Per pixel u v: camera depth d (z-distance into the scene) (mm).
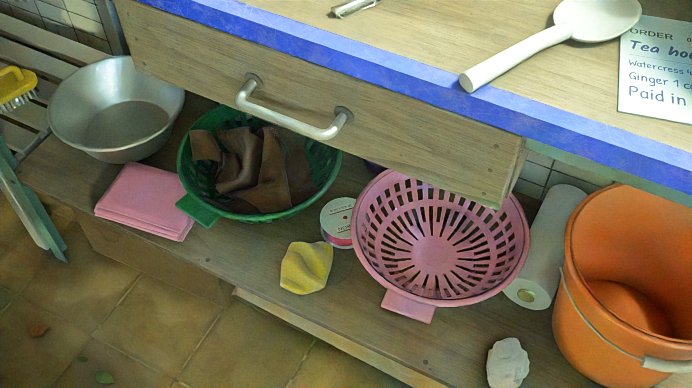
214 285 1327
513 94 550
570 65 573
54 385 1293
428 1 627
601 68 570
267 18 611
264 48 628
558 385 1002
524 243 1037
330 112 649
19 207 1334
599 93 552
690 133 525
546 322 1065
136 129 1314
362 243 1069
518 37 595
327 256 1125
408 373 1207
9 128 1321
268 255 1141
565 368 1018
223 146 1237
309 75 625
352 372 1308
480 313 1075
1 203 1559
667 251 1017
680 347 804
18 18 1639
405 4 624
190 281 1367
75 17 1520
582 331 924
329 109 647
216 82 702
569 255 882
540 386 1001
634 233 1022
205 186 1195
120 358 1326
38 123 1330
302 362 1321
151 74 748
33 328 1364
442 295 1063
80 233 1508
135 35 709
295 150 1219
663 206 972
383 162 666
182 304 1399
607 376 963
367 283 1108
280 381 1297
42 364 1319
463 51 584
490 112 553
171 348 1339
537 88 555
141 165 1224
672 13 615
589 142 527
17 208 1343
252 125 1326
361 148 667
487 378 997
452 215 1159
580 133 525
